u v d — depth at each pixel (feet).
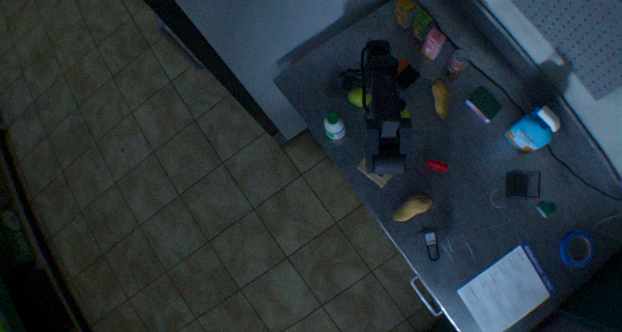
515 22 3.437
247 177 6.958
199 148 7.136
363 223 6.634
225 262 6.768
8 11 8.374
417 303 6.335
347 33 4.108
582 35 2.630
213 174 7.032
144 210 7.069
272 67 4.260
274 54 4.039
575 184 3.618
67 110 7.610
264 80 4.410
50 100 7.711
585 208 3.569
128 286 6.879
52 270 6.876
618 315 2.783
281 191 6.859
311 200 6.783
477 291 3.567
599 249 3.486
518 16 3.335
